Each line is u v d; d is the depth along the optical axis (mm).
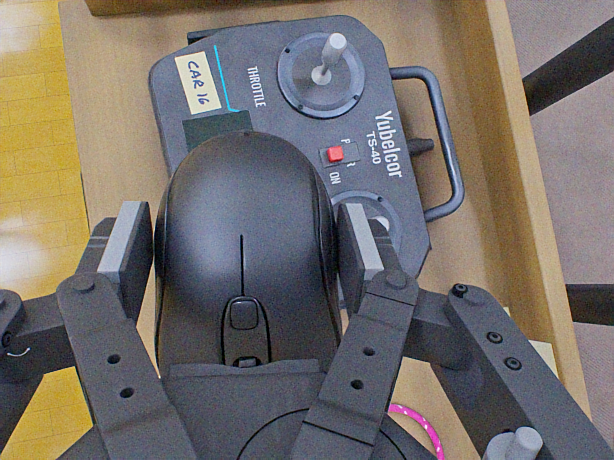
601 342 556
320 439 88
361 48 324
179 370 110
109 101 340
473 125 380
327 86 318
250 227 153
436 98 334
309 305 157
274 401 104
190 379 107
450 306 130
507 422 111
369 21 375
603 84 587
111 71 342
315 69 316
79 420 1200
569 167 570
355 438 88
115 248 141
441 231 368
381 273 138
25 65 1258
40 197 1234
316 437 88
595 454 97
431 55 380
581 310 353
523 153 334
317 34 318
